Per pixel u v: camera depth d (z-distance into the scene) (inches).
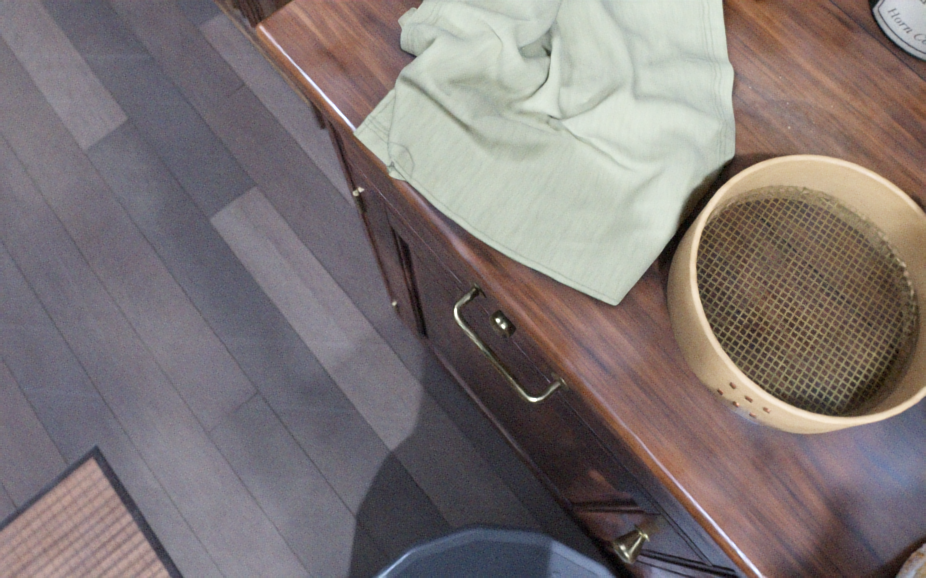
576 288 17.04
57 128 59.51
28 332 53.90
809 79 19.01
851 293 17.11
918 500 15.56
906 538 15.32
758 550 15.32
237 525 49.35
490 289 17.47
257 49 61.09
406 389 52.18
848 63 19.17
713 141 17.99
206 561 48.60
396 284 39.32
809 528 15.44
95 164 58.34
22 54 62.01
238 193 57.28
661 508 22.55
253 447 51.01
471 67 17.39
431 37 17.32
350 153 25.62
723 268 17.36
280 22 19.81
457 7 17.78
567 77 18.55
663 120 17.84
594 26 18.77
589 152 18.22
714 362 15.21
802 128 18.54
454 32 17.82
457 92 17.60
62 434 51.43
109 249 55.95
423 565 39.43
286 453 50.86
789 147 18.37
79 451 51.04
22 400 52.26
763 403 14.77
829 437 16.05
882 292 17.10
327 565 48.46
